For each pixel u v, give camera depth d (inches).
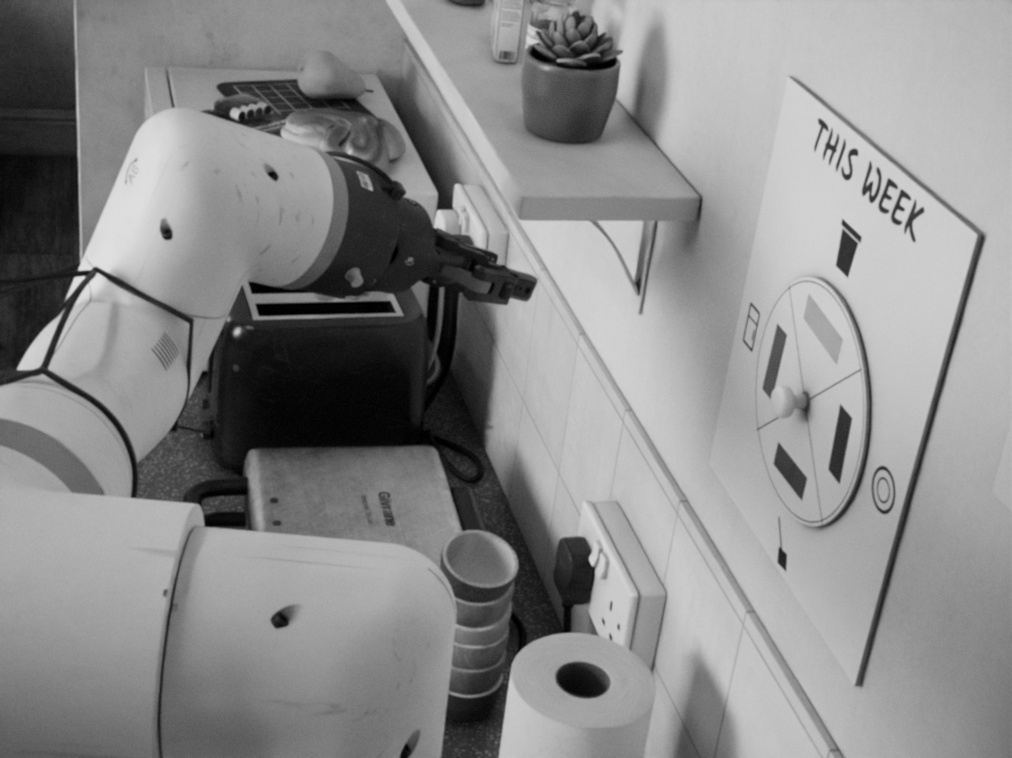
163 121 41.28
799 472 43.08
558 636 49.45
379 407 71.90
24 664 25.73
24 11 187.32
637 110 55.86
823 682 42.86
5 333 155.32
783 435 43.99
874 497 39.43
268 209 42.18
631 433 56.19
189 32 90.05
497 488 73.52
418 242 46.89
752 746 46.70
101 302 41.66
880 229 38.86
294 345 69.30
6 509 27.03
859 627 40.36
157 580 26.23
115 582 26.14
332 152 46.77
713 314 49.58
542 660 48.33
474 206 73.57
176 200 40.99
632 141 53.96
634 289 55.37
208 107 84.02
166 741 26.78
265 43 91.38
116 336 39.60
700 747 50.61
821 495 41.85
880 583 39.25
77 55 89.20
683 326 52.04
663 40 53.31
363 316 70.73
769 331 44.73
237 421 70.61
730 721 48.23
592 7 60.43
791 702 44.08
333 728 26.59
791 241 43.63
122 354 38.98
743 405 46.97
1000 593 34.62
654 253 54.50
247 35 90.91
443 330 84.54
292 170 42.91
